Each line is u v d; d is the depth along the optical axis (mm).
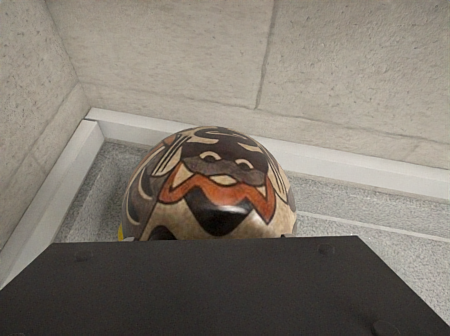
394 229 554
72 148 408
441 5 259
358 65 320
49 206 358
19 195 340
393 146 408
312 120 397
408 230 551
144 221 189
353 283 93
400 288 90
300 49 317
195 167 192
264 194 191
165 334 74
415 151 408
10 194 326
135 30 335
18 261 320
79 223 450
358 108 367
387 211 510
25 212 352
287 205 205
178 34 329
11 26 288
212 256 110
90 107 459
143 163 227
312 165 434
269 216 187
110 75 397
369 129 391
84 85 421
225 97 392
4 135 303
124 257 110
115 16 325
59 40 360
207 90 388
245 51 331
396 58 305
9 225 332
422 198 494
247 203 183
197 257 109
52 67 356
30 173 351
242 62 344
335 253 110
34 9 313
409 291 89
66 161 396
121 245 118
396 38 289
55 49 356
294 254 110
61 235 426
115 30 339
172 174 193
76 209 450
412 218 514
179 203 182
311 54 319
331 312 81
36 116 344
